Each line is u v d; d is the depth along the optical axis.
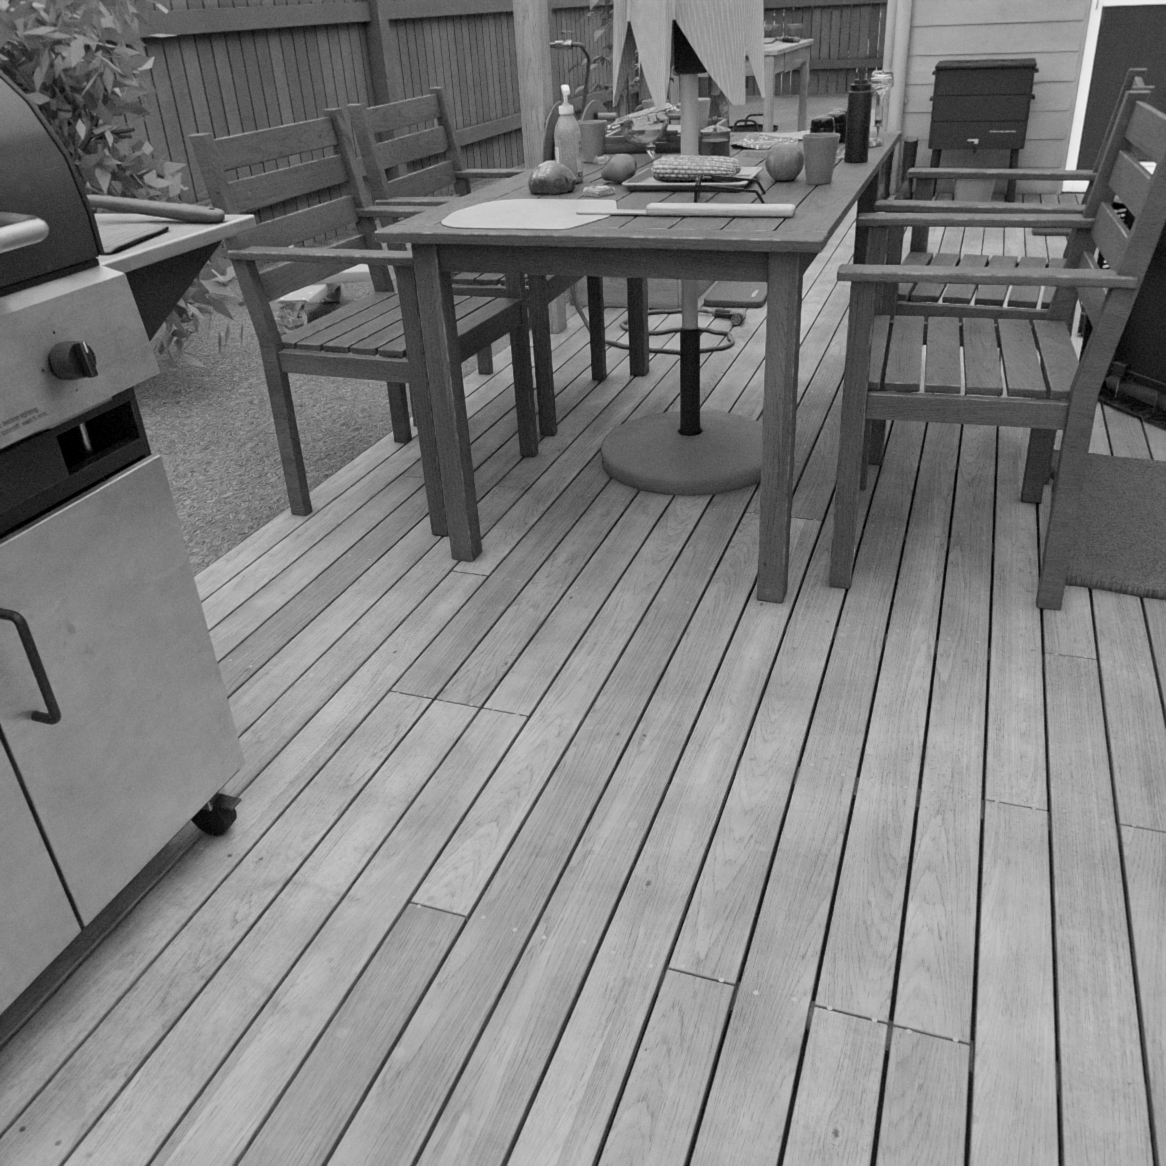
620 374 3.447
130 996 1.335
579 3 8.436
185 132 4.562
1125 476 2.528
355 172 2.650
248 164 2.328
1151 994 1.258
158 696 1.363
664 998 1.293
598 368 3.379
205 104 4.655
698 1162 1.106
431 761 1.726
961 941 1.345
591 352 3.359
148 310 1.334
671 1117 1.153
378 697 1.895
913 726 1.740
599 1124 1.150
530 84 3.491
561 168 2.211
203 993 1.334
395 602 2.195
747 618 2.067
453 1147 1.135
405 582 2.269
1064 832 1.506
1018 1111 1.136
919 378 1.952
